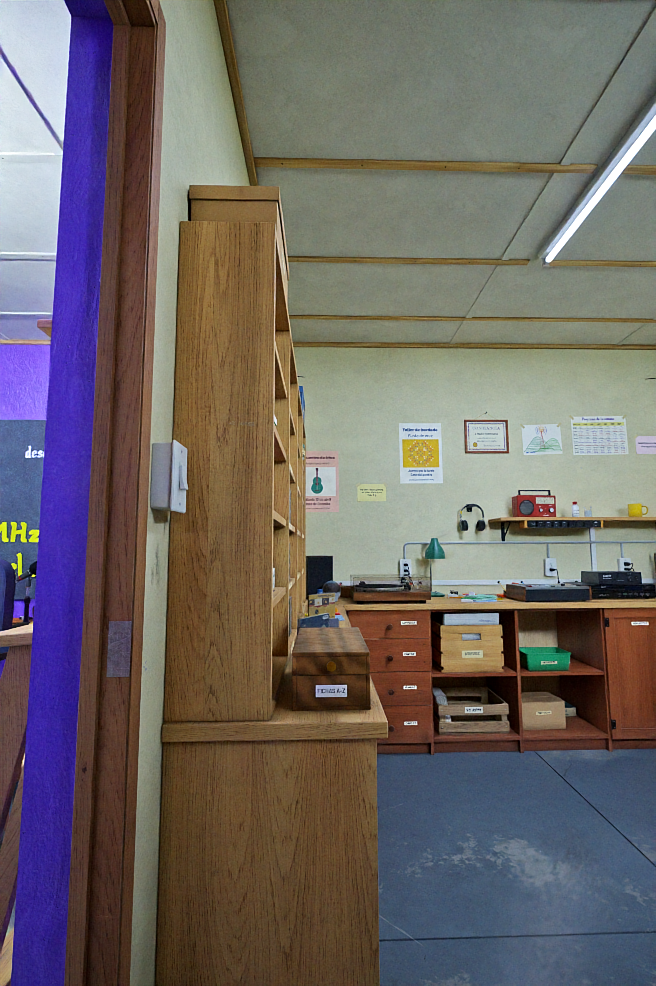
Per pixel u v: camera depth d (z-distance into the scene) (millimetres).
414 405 3413
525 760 2564
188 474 904
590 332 3291
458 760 2568
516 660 2709
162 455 802
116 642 710
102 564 712
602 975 1269
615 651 2711
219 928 820
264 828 840
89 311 778
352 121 1661
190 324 936
